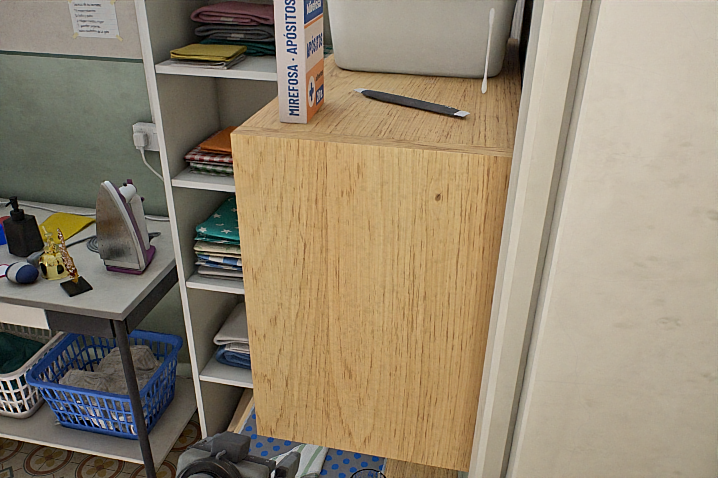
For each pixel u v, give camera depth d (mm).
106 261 1726
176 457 2166
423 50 594
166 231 1954
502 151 419
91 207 2109
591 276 209
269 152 446
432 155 421
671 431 231
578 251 205
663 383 222
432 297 474
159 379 2003
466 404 516
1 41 1886
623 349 219
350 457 1153
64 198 2116
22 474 2092
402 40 593
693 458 235
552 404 237
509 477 270
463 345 489
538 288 238
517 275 234
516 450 255
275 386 553
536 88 203
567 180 196
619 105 181
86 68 1868
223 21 1524
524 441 248
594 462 246
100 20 1786
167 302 2237
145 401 1940
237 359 1920
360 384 531
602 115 183
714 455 232
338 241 469
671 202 191
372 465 1137
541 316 223
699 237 194
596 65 177
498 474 284
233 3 1599
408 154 424
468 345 488
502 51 590
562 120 204
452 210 437
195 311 1817
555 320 219
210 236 1702
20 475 2088
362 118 482
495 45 581
